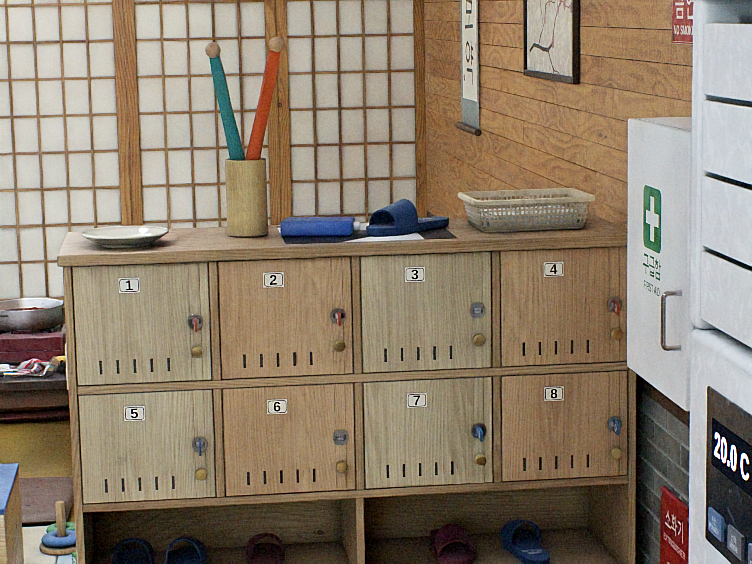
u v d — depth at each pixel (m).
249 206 3.812
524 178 5.131
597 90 4.220
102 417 3.679
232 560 4.036
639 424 3.959
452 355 3.754
